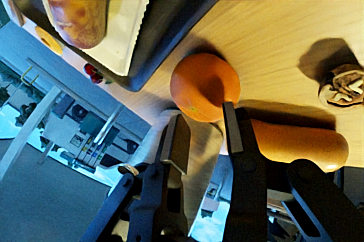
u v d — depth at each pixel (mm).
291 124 126
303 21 51
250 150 53
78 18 77
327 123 95
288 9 51
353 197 1377
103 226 53
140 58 145
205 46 102
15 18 142
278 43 70
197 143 181
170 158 66
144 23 99
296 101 99
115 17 101
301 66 73
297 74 80
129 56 126
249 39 79
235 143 54
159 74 164
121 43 132
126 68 148
